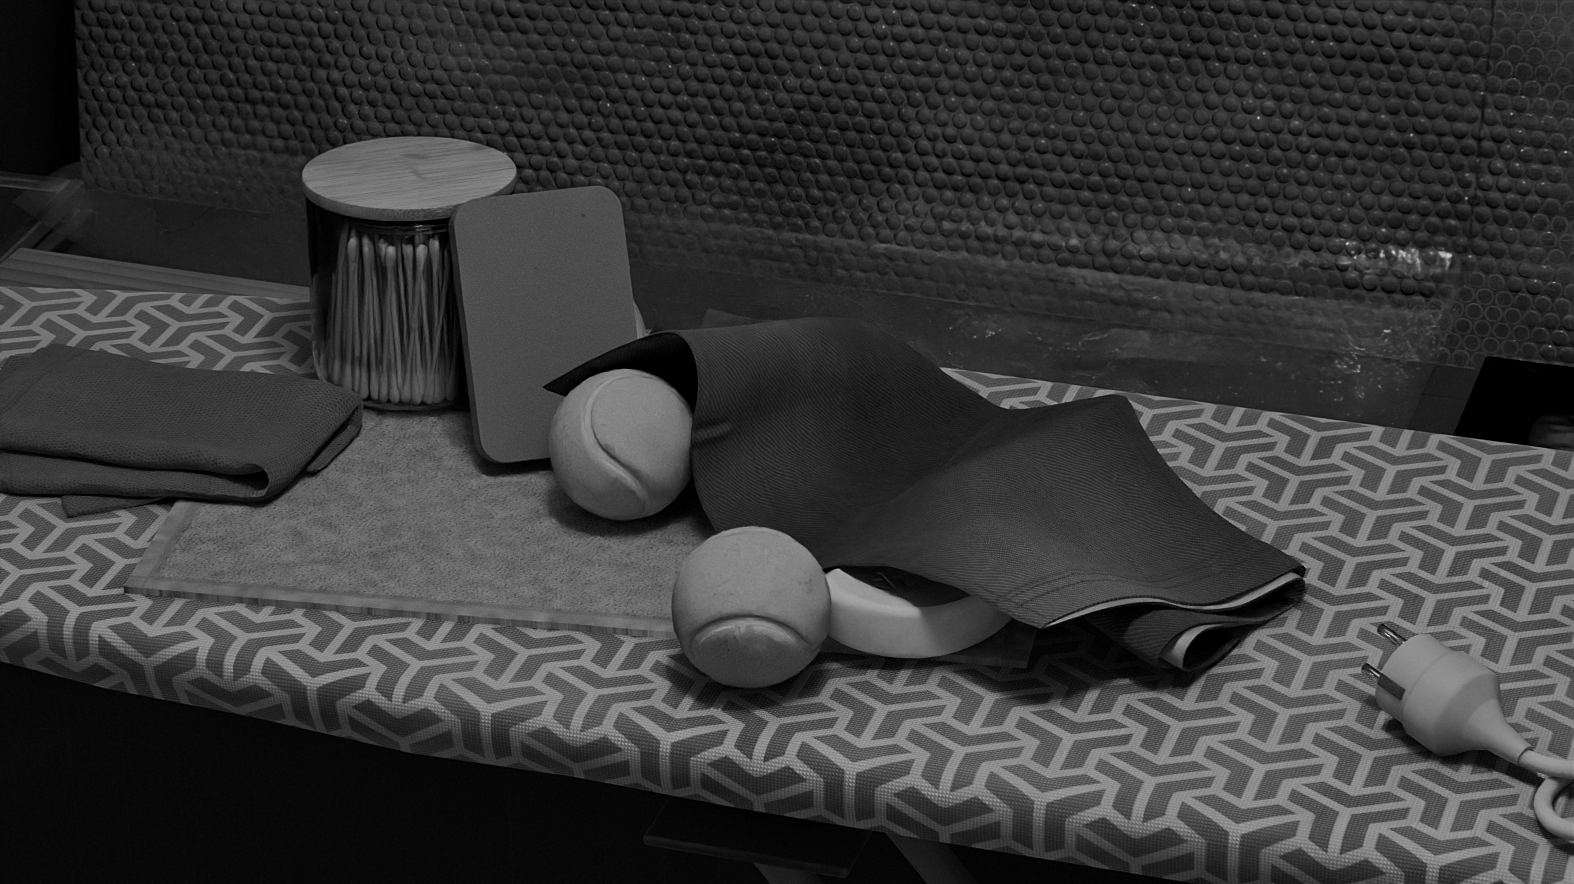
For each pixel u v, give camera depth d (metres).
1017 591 1.836
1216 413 2.084
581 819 2.347
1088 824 1.783
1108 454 1.945
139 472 2.028
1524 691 1.854
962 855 2.281
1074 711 1.844
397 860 2.399
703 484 1.960
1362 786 1.789
